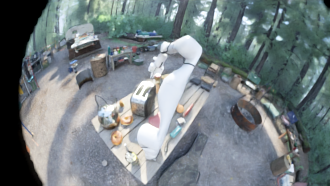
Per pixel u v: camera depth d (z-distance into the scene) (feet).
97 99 4.654
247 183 3.174
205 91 4.140
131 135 1.914
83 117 3.388
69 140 2.048
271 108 9.925
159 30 22.655
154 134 1.086
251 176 3.520
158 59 2.231
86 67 6.481
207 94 4.011
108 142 1.556
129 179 2.495
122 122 1.983
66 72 4.772
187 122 2.684
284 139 6.505
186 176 2.999
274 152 5.046
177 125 2.520
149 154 1.363
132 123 2.148
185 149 4.336
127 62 9.084
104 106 1.628
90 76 5.209
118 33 16.735
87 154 2.292
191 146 4.538
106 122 1.610
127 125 2.058
